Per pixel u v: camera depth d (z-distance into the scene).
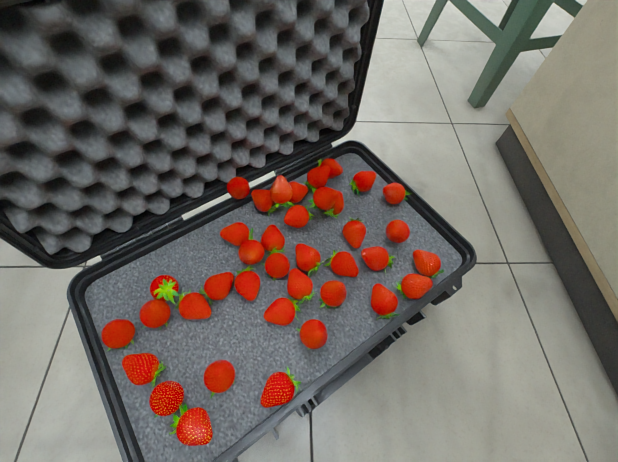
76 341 0.511
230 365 0.360
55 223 0.364
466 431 0.473
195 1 0.293
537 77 0.644
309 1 0.362
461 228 0.663
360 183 0.511
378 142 0.783
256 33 0.347
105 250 0.429
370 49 0.452
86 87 0.279
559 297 0.593
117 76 0.299
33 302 0.540
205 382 0.350
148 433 0.346
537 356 0.535
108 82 0.296
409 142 0.789
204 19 0.305
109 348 0.383
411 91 0.897
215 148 0.431
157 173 0.399
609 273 0.502
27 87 0.260
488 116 0.857
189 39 0.305
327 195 0.450
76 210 0.385
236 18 0.321
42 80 0.274
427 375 0.511
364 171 0.519
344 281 0.450
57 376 0.484
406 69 0.952
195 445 0.324
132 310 0.414
